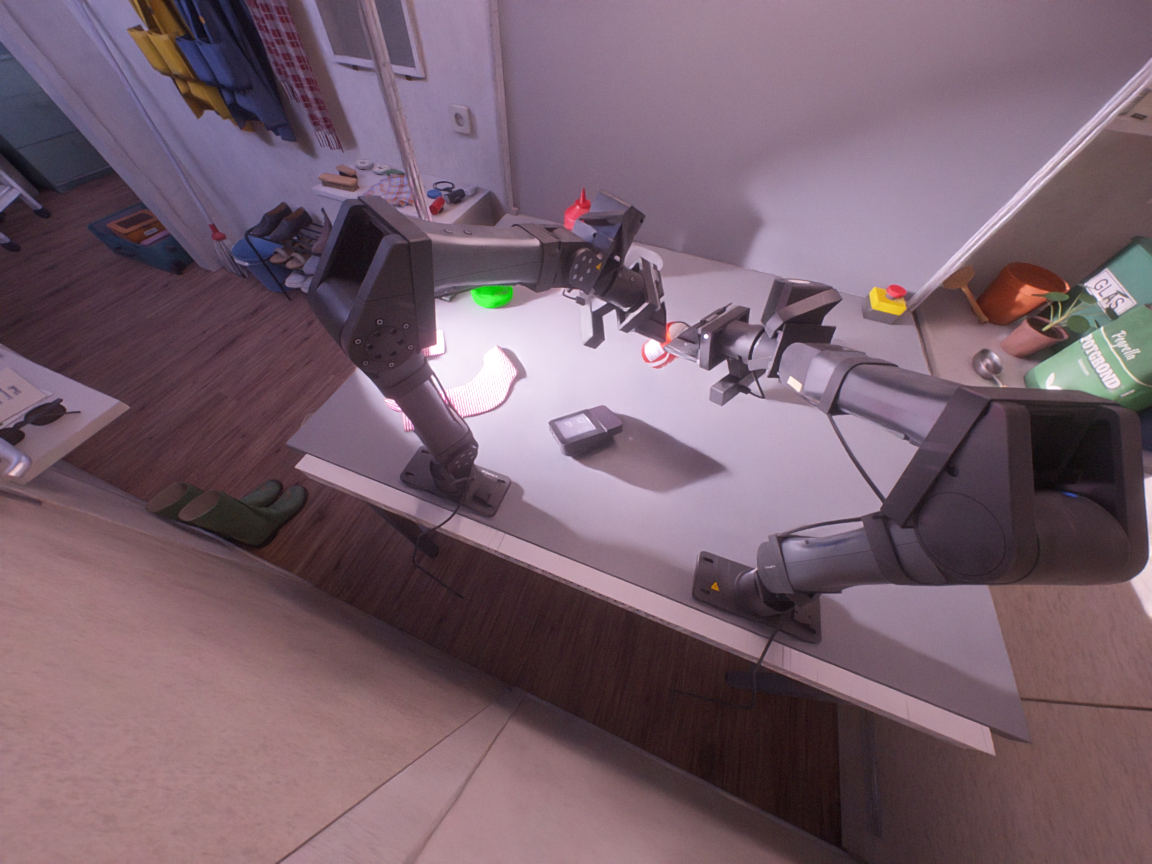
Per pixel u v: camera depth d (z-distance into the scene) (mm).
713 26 726
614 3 750
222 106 1498
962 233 837
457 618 1299
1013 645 791
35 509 542
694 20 729
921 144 751
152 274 2295
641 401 768
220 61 1279
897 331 937
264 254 2245
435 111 1327
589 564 577
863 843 961
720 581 562
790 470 690
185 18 1263
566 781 473
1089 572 218
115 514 855
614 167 985
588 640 1279
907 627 547
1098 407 230
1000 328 1037
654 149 921
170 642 316
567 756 611
